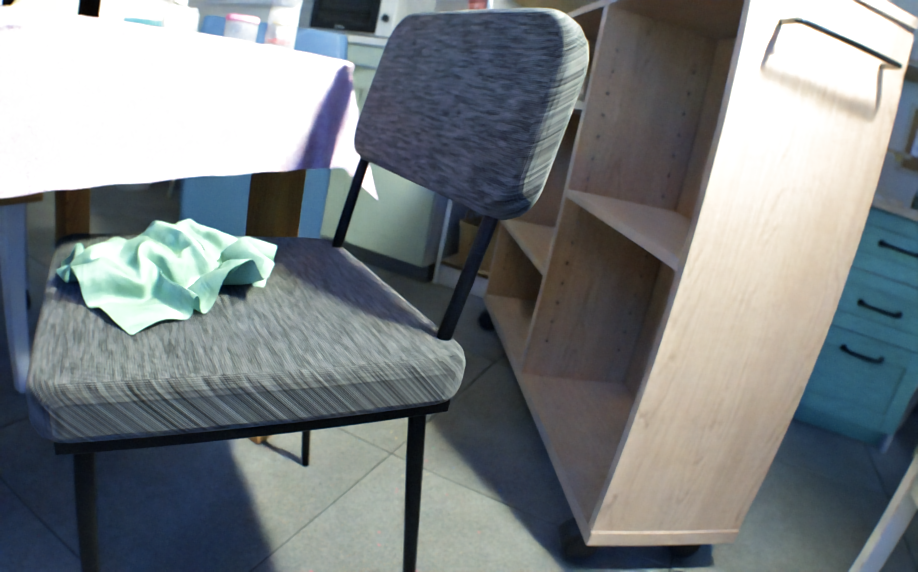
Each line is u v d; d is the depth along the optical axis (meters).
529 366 1.418
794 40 0.666
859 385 1.534
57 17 0.477
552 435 1.163
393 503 1.027
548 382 1.401
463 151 0.648
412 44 0.793
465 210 2.358
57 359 0.425
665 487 0.876
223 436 0.499
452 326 0.637
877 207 1.406
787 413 0.860
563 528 0.972
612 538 0.893
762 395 0.840
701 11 1.003
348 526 0.942
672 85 1.232
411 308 0.713
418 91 0.753
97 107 0.554
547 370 1.427
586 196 1.223
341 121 0.982
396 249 2.231
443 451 1.223
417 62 0.771
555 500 1.123
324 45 1.595
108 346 0.467
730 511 0.917
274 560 0.828
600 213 1.076
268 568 0.809
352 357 0.556
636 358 1.420
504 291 1.967
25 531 0.722
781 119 0.700
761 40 0.662
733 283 0.769
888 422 1.502
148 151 0.643
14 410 0.978
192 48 0.650
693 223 0.744
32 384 0.389
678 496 0.886
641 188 1.303
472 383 1.556
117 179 0.601
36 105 0.488
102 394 0.408
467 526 1.004
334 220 2.327
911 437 1.679
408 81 0.781
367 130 0.853
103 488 0.867
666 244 0.855
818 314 0.806
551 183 1.865
